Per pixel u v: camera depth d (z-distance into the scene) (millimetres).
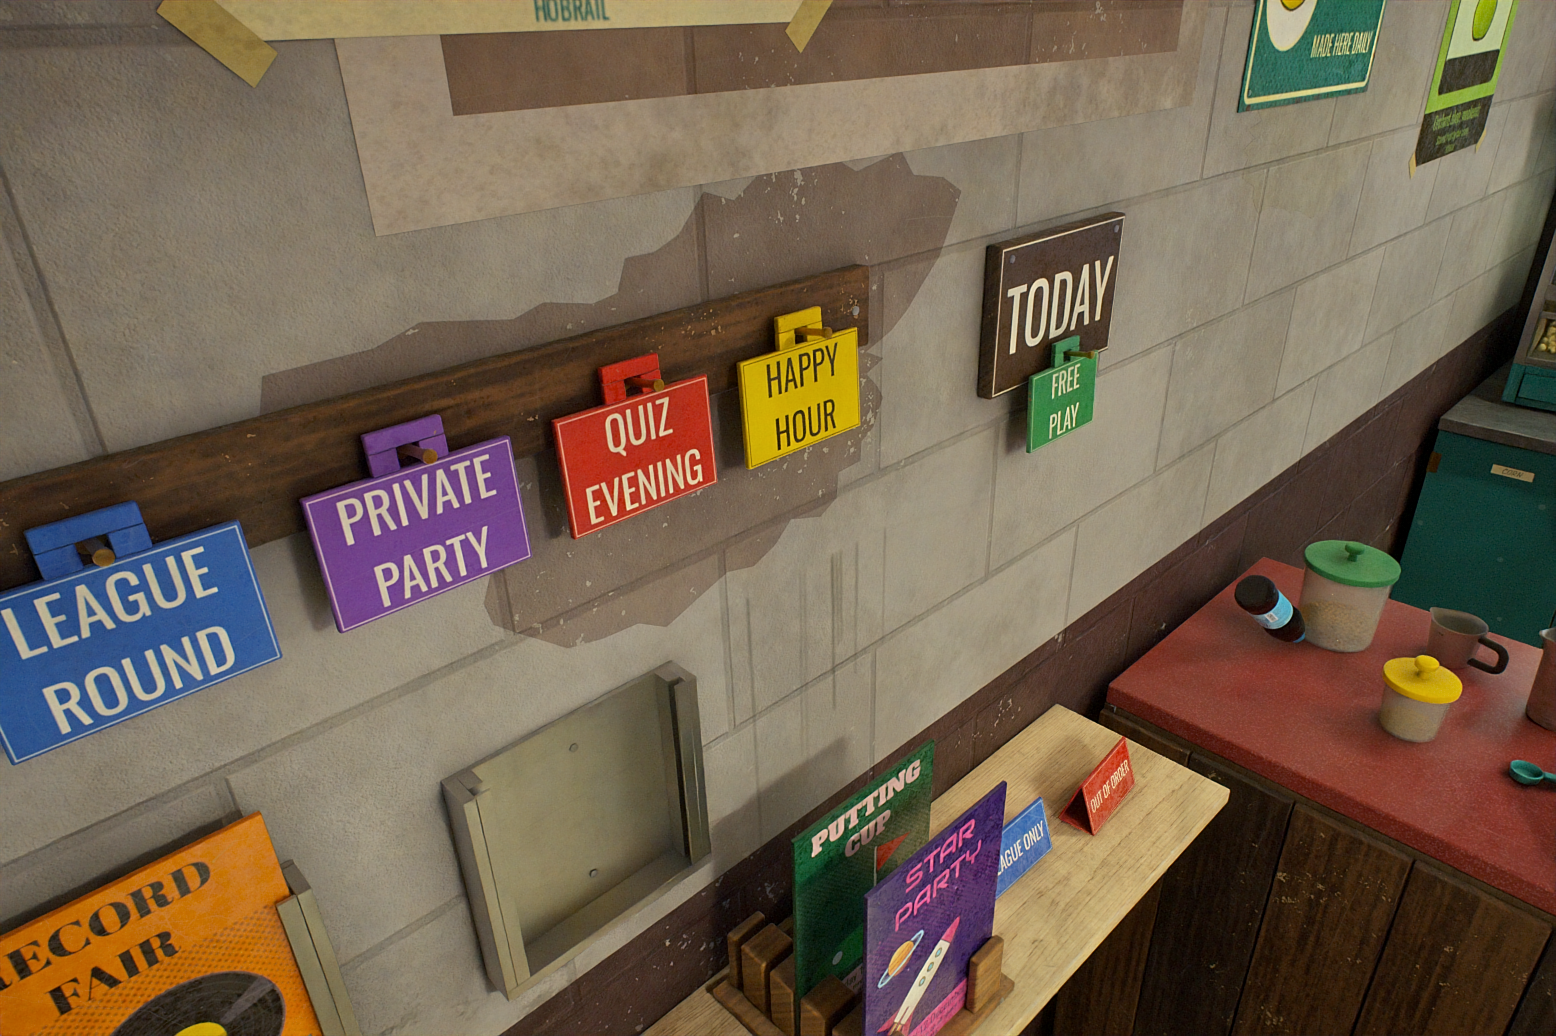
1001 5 877
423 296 599
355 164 548
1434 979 1234
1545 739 1338
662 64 661
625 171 667
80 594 491
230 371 538
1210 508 1628
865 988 829
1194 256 1297
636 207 683
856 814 892
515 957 782
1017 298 1009
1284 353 1638
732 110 712
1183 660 1525
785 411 798
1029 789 1282
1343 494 2160
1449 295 2248
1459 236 2150
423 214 582
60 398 488
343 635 632
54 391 486
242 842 596
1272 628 1504
